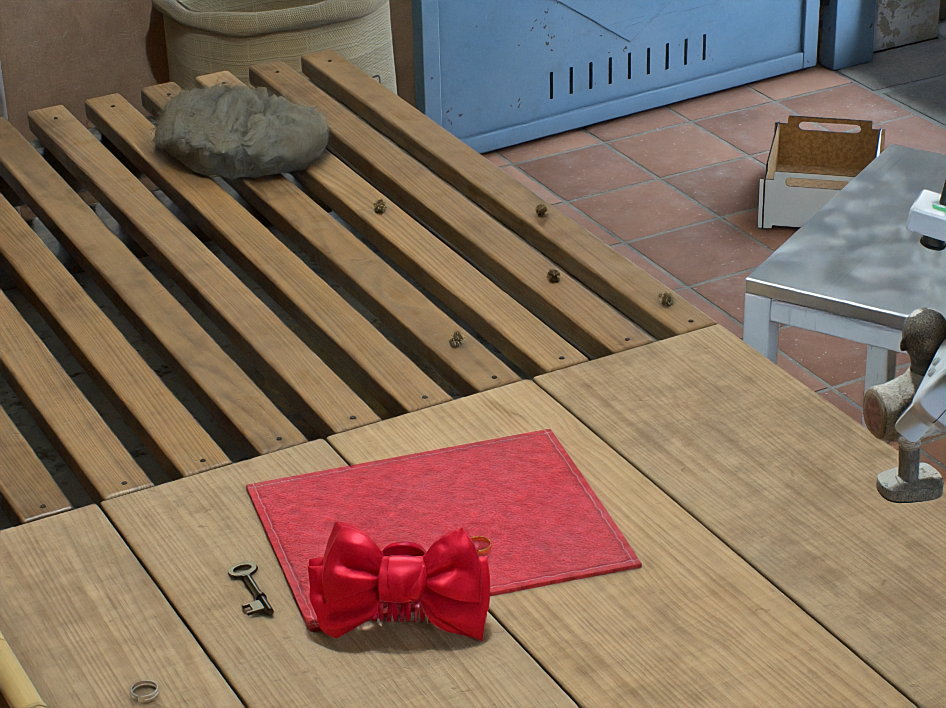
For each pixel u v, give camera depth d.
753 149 4.492
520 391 1.953
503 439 1.872
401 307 2.105
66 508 1.797
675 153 4.484
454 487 1.804
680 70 4.681
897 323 2.003
